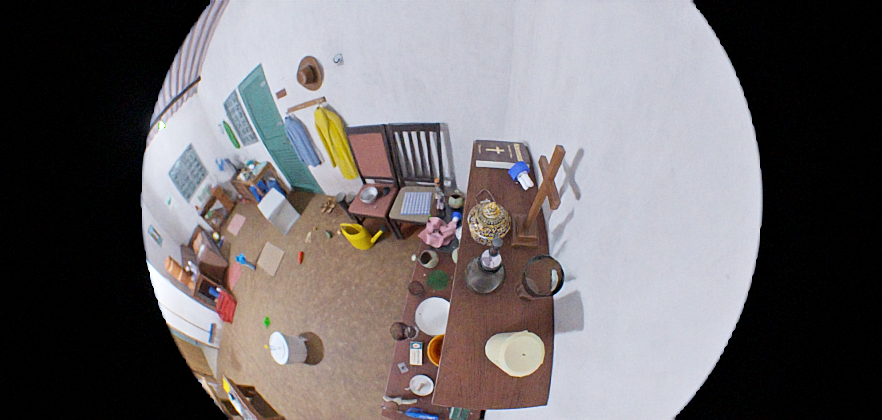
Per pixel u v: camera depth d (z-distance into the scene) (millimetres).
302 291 1450
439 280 852
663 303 64
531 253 351
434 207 1159
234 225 2002
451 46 901
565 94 293
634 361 64
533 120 536
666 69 54
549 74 364
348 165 1748
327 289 1505
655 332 59
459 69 1016
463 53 929
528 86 577
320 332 1193
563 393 135
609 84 153
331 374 927
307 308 1334
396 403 381
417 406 443
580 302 199
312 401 650
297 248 1804
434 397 182
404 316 736
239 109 1273
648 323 72
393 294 1520
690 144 52
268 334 1004
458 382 201
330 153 1655
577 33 190
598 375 98
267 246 1778
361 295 1497
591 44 164
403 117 1350
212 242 1501
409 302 782
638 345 71
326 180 2133
